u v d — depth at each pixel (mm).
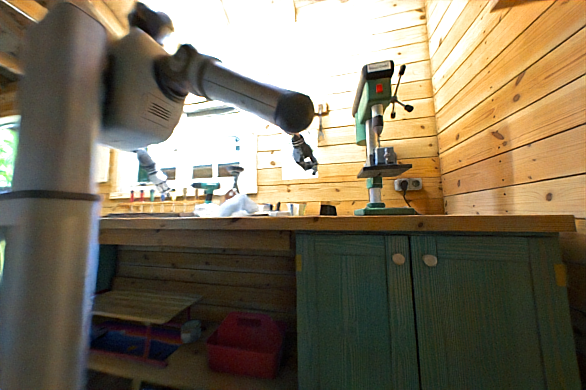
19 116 458
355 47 1327
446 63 1048
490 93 777
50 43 427
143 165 1093
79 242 418
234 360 871
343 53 1343
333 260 659
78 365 410
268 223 679
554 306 513
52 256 381
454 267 577
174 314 1000
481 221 536
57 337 382
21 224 366
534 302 527
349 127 1285
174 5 1555
